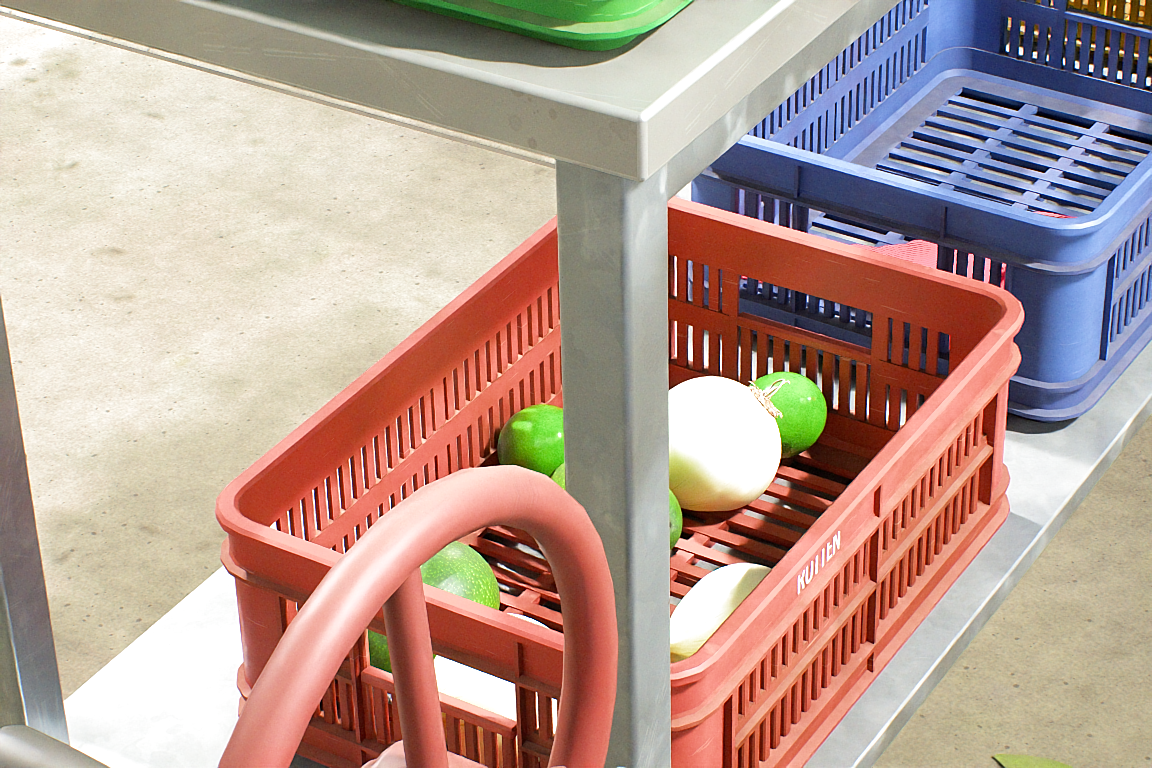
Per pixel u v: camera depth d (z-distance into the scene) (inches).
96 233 99.12
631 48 44.98
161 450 87.86
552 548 32.76
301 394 90.30
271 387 90.68
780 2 46.26
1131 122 84.64
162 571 82.67
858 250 68.04
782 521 69.37
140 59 110.26
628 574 49.12
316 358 92.05
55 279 96.58
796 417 68.94
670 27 45.57
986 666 78.16
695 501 67.60
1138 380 74.19
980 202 69.82
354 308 94.56
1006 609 80.25
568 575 33.30
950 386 63.04
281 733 28.32
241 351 92.51
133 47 111.30
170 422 89.15
